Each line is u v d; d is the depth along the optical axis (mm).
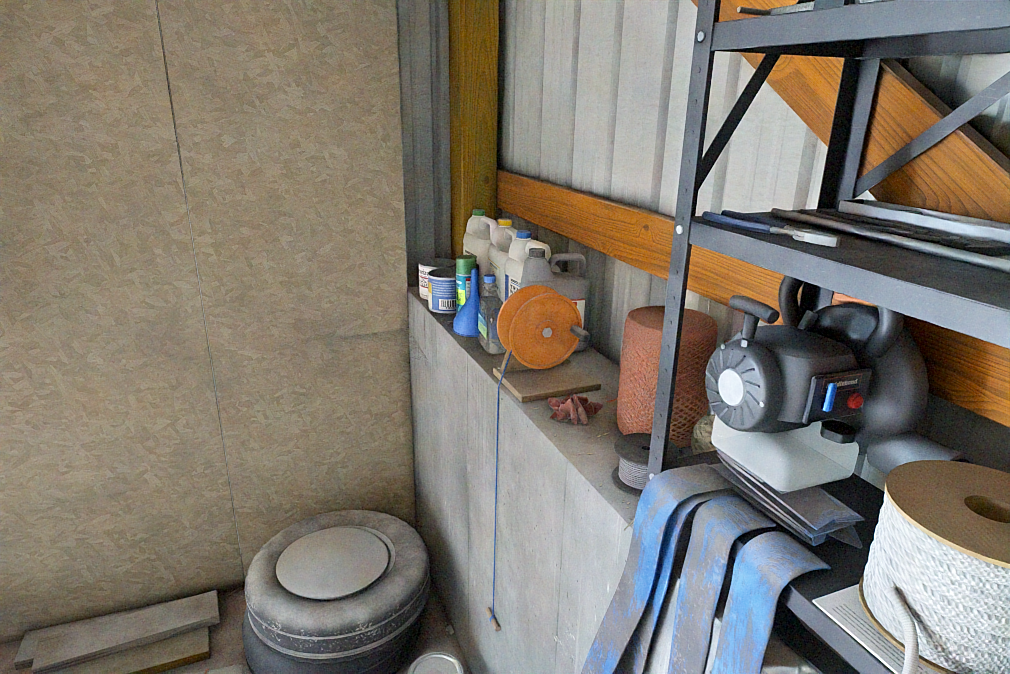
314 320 2335
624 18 1637
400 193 2301
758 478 936
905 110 913
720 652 915
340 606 1981
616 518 1157
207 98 1983
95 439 2189
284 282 2252
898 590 708
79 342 2073
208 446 2342
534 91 2152
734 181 1348
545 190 2078
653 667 1099
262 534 2538
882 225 863
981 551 632
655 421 1032
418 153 2475
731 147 1344
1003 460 922
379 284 2382
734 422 897
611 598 1210
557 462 1362
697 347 1289
